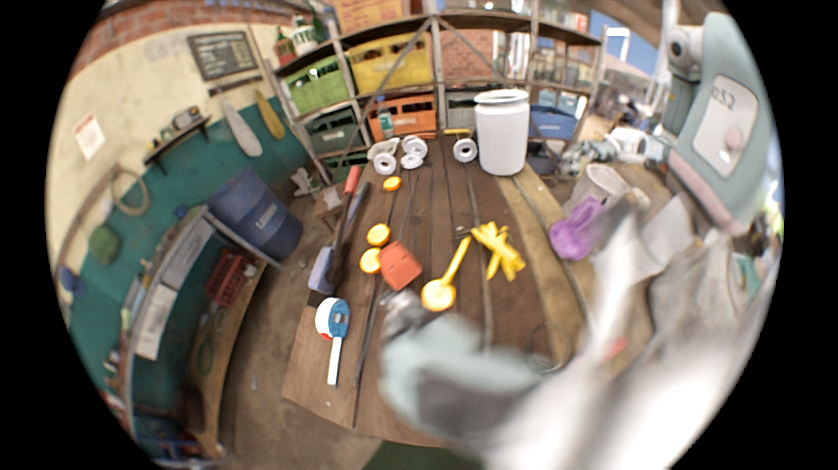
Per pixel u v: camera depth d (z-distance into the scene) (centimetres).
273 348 62.4
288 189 181.7
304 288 96.7
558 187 130.8
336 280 23.4
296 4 103.9
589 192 76.3
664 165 81.5
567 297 17.6
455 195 39.0
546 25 44.6
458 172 45.8
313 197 180.1
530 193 35.5
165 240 34.9
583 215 18.2
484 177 42.5
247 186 81.2
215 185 86.0
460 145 43.4
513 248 26.5
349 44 75.8
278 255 112.1
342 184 107.1
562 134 94.2
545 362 12.2
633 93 205.2
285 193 176.5
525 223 29.7
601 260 23.7
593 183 71.9
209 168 78.9
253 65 97.2
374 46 69.9
